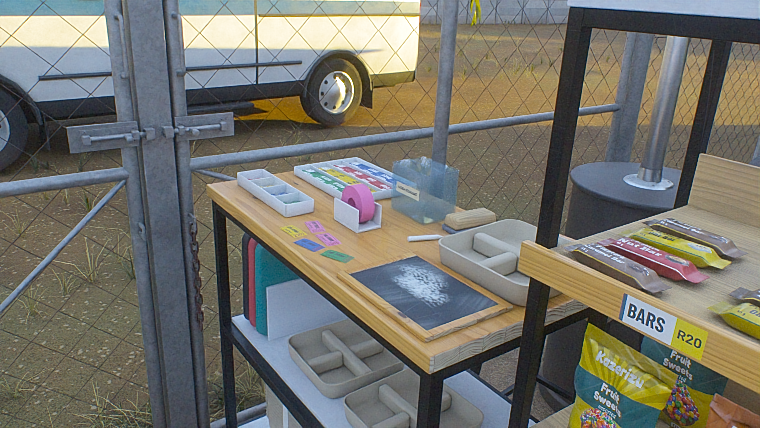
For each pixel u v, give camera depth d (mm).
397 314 912
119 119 1403
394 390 1327
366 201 1218
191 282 1635
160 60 1403
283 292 1480
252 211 1312
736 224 843
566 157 704
